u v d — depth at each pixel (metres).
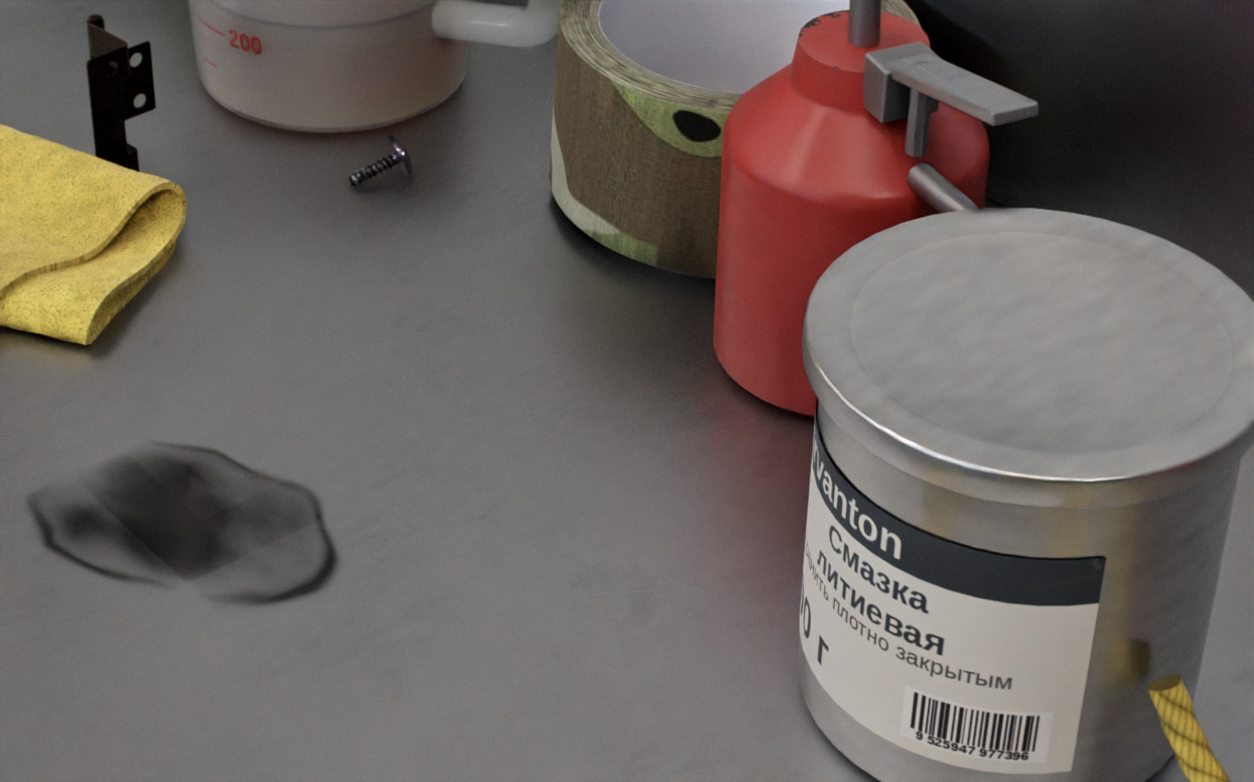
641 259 0.835
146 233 0.843
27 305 0.804
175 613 0.707
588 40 0.827
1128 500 0.588
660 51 0.892
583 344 0.808
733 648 0.700
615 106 0.813
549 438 0.770
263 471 0.756
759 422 0.778
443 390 0.788
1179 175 0.805
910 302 0.637
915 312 0.634
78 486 0.749
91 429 0.770
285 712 0.677
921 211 0.738
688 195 0.815
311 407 0.780
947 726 0.636
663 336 0.812
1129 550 0.604
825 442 0.633
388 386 0.789
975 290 0.642
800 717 0.679
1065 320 0.632
